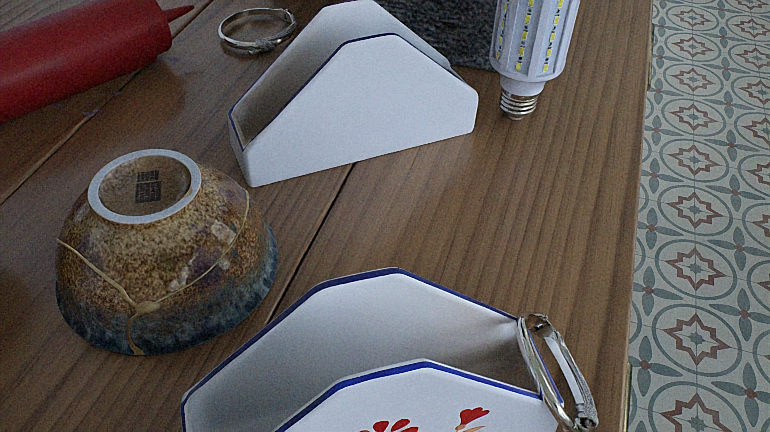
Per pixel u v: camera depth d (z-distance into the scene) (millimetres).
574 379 325
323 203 412
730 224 1623
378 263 379
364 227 399
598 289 370
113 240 316
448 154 448
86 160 434
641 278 1496
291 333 267
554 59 423
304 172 427
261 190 419
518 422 284
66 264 328
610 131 470
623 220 408
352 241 391
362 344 287
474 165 441
